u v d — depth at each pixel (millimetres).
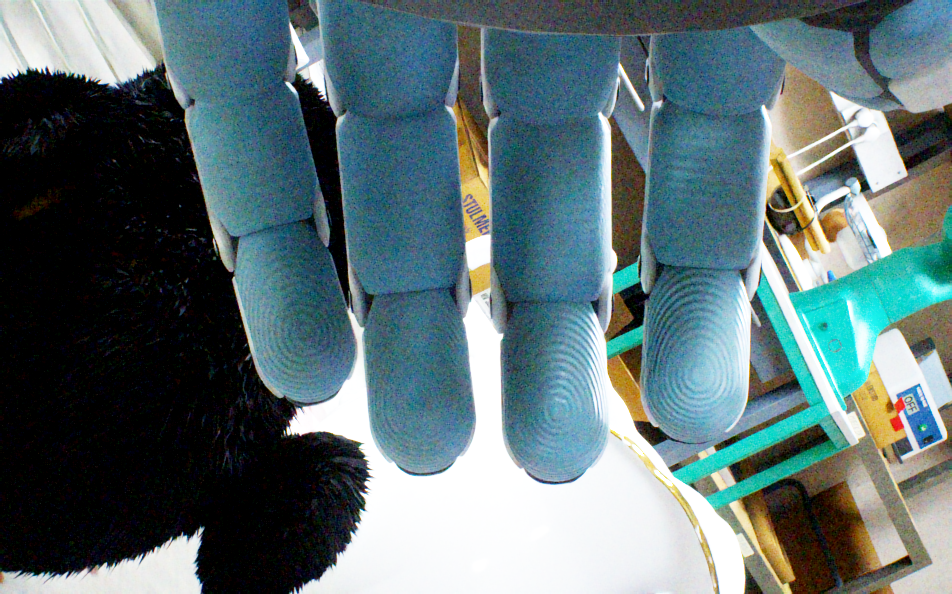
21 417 208
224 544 233
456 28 190
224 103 180
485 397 375
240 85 178
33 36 410
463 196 2907
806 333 2636
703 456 3530
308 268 183
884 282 2645
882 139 3502
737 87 191
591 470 357
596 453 201
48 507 212
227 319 218
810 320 2660
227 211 184
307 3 2974
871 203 3771
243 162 182
